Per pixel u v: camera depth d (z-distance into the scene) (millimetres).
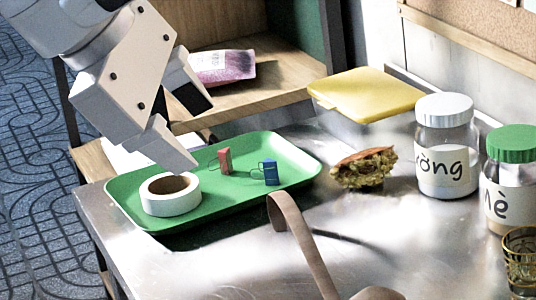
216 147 1320
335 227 1123
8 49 4600
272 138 1327
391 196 1171
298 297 1006
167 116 1439
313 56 1621
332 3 1479
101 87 748
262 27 1772
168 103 1526
